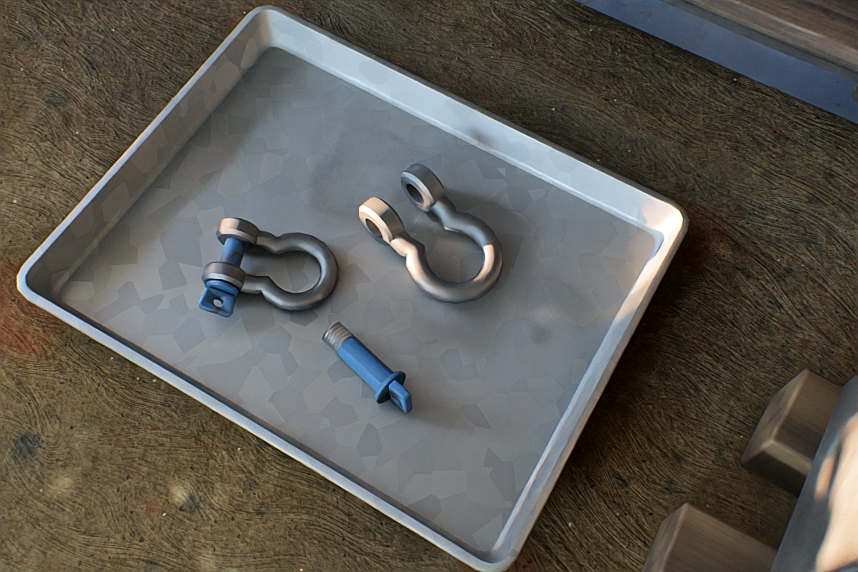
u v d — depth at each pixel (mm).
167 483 722
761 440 704
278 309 786
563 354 775
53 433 738
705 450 746
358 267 806
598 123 887
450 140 869
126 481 722
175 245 811
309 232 820
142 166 826
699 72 917
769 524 722
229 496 719
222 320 780
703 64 921
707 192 855
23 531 704
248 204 831
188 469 728
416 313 788
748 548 645
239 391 753
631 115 892
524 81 907
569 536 713
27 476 723
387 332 779
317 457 728
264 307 787
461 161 858
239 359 765
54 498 716
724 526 651
